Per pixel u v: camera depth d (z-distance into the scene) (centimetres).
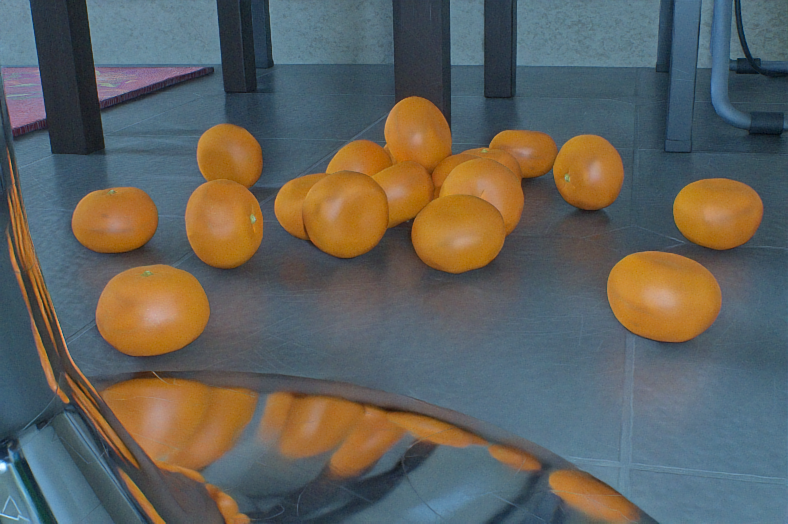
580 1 128.7
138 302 40.3
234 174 67.1
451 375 39.4
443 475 28.0
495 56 105.2
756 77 118.3
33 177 76.2
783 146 79.6
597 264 52.1
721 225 51.9
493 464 29.6
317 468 26.9
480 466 29.3
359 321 45.3
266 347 42.6
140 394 34.2
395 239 57.5
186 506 20.5
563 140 83.9
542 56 132.7
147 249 57.0
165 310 40.4
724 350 40.9
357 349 42.2
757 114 83.8
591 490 29.0
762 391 37.1
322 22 139.4
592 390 37.7
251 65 116.6
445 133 60.7
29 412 16.0
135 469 18.5
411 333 43.7
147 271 42.0
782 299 46.4
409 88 72.8
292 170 75.7
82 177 75.6
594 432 34.5
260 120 97.6
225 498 23.6
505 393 37.7
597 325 44.0
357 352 41.9
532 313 45.6
